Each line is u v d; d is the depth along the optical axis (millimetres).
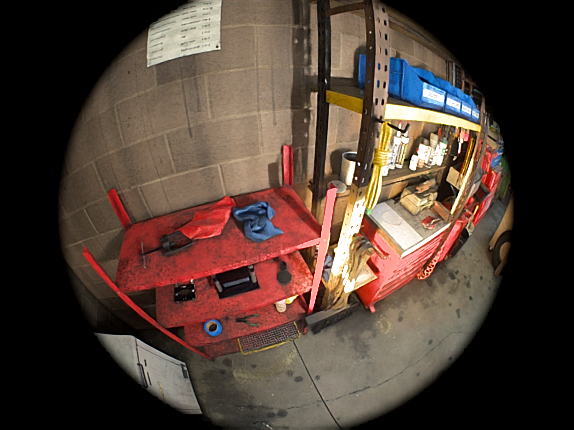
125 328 1254
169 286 985
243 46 604
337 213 1393
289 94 801
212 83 660
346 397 1060
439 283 1824
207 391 1092
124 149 650
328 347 1474
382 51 365
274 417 938
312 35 648
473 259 1973
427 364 1108
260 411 986
